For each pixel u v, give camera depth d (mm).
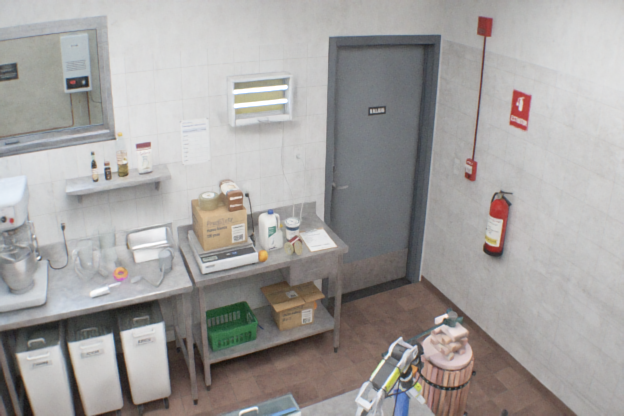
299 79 3960
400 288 5084
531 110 3596
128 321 3634
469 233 4423
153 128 3591
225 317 4226
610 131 2988
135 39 3346
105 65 3371
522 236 3834
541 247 3662
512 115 3777
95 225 3615
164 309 4065
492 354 4195
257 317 4240
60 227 3498
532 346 3837
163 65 3485
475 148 4222
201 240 3598
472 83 4149
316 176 4295
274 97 3897
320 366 4079
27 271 2970
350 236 4784
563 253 3468
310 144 4178
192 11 3454
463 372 2973
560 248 3490
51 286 3217
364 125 4477
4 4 2900
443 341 2988
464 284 4562
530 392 3779
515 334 4007
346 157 4499
